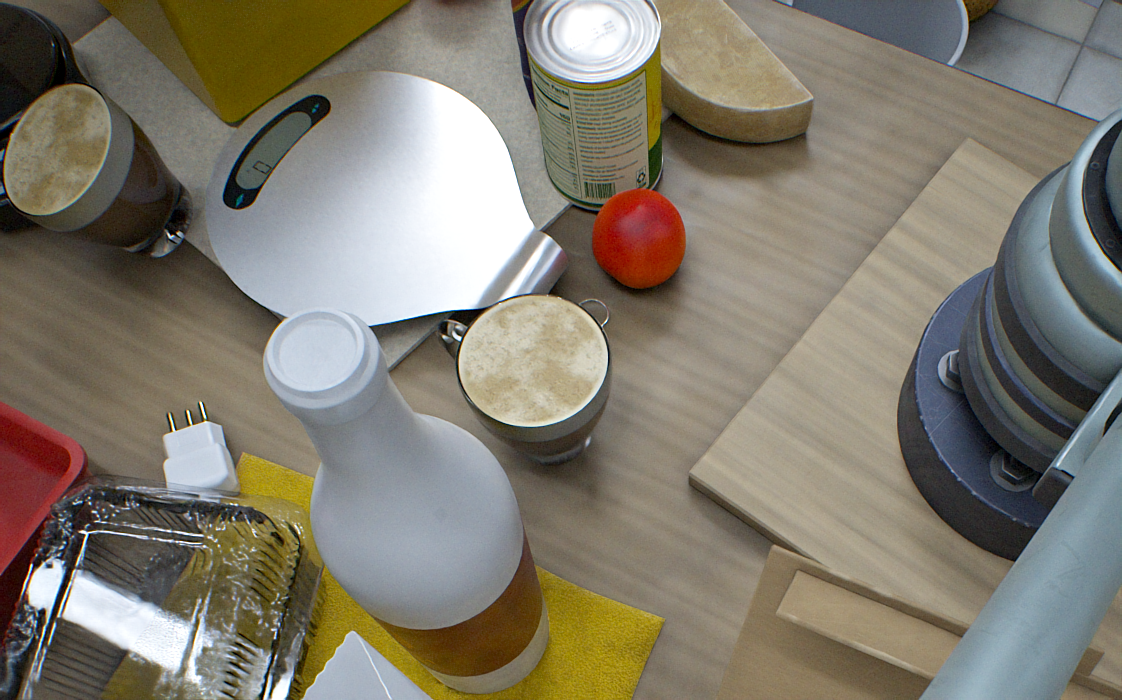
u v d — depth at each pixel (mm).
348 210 624
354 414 307
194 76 636
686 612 576
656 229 595
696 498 596
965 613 561
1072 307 431
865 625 367
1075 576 248
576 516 593
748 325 630
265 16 624
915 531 575
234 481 585
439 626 427
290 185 629
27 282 637
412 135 640
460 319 630
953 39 1575
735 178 662
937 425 543
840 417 595
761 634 407
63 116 574
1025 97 682
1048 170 665
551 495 596
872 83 685
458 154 636
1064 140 672
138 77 678
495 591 426
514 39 689
